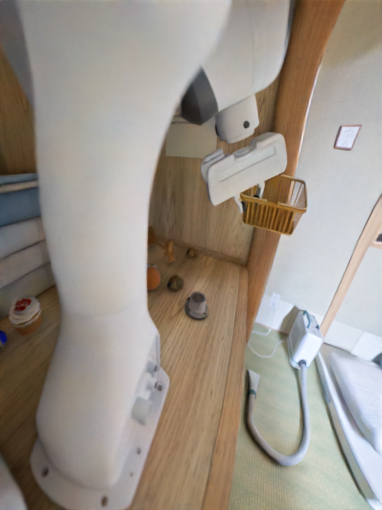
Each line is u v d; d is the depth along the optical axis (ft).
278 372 3.892
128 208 0.414
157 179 2.229
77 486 0.470
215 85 0.596
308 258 3.960
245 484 2.236
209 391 0.831
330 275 3.788
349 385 2.855
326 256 3.710
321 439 2.633
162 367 0.925
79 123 0.257
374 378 2.887
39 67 0.208
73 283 0.445
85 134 0.271
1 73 1.260
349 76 2.512
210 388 0.844
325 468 2.297
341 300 3.779
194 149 1.878
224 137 1.000
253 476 2.312
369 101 2.506
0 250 0.946
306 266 4.047
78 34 0.176
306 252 3.942
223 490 0.516
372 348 3.723
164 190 2.239
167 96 0.279
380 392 2.674
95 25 0.169
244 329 1.191
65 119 0.250
